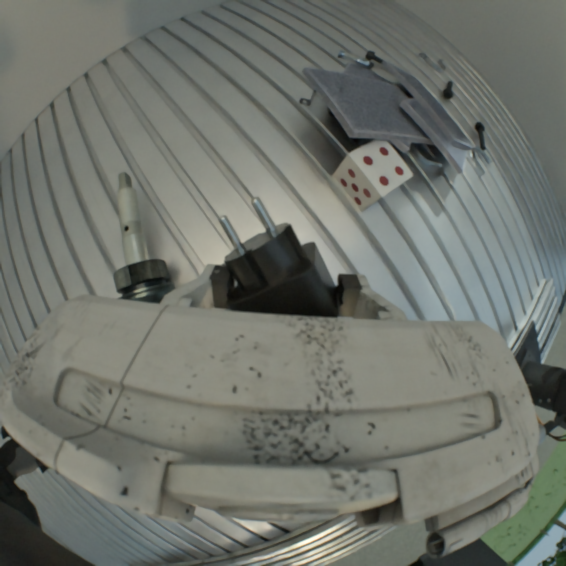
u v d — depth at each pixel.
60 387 0.053
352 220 0.261
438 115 0.226
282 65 0.262
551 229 0.318
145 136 0.240
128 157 0.249
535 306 0.284
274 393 0.063
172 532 0.227
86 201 0.231
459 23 0.238
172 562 0.213
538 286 0.306
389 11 0.298
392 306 0.110
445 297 0.273
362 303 0.122
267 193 0.253
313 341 0.080
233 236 0.124
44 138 0.220
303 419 0.060
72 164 0.228
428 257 0.270
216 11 0.255
